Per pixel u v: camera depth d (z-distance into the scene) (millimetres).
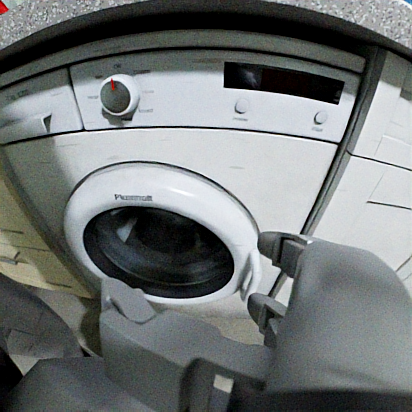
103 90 200
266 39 171
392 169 241
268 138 264
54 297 804
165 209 318
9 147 270
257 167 299
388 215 315
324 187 314
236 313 735
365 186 270
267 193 333
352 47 191
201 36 174
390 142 213
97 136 269
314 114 228
